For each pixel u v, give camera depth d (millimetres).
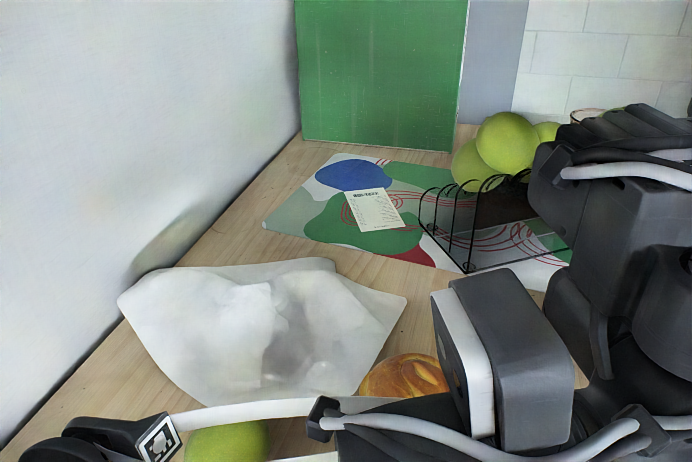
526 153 533
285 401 240
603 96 2517
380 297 567
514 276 181
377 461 202
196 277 502
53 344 477
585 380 475
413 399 231
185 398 464
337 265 634
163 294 502
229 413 240
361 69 876
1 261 411
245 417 243
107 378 485
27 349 448
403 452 168
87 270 507
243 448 361
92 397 467
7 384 432
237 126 781
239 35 749
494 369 154
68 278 484
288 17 918
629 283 204
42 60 424
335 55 875
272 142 922
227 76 730
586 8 2340
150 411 453
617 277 203
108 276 539
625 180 192
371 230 699
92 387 476
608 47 2399
